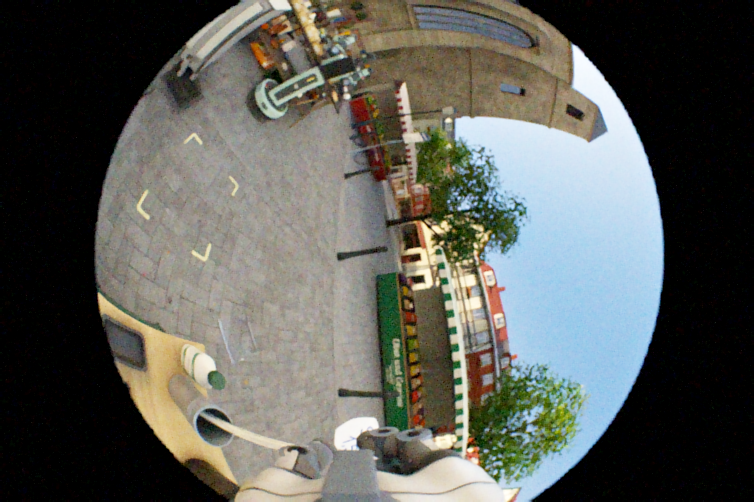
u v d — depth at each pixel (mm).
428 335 6959
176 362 156
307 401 1431
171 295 488
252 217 1309
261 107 1101
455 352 3635
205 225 811
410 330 5309
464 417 2904
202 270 764
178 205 568
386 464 65
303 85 1084
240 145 1093
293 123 1834
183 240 625
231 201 1061
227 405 583
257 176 1366
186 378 160
